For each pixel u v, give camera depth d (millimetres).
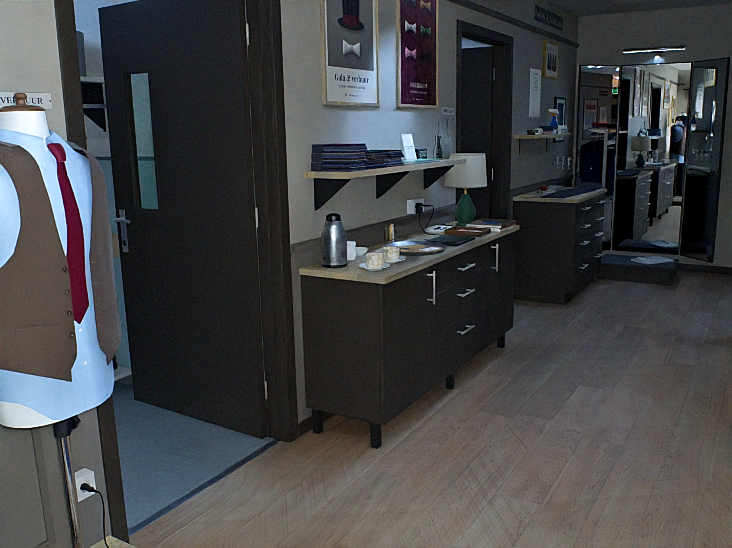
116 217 3643
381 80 3756
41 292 1613
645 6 6498
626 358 4410
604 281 6595
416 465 3071
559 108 6710
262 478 2978
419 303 3361
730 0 6181
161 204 3425
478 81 5553
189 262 3391
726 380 3988
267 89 2978
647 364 4290
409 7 3934
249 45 2983
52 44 2054
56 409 1700
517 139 5781
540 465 3042
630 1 6230
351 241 3435
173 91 3229
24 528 2122
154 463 3127
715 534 2485
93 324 1793
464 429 3426
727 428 3357
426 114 4267
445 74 4450
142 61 3308
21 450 2092
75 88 2124
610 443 3237
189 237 3357
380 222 3875
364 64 3575
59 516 2231
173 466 3097
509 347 4684
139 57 3315
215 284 3318
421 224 4349
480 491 2836
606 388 3916
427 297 3434
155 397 3752
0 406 1674
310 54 3179
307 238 3298
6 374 1649
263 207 3101
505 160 5607
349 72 3460
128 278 3684
